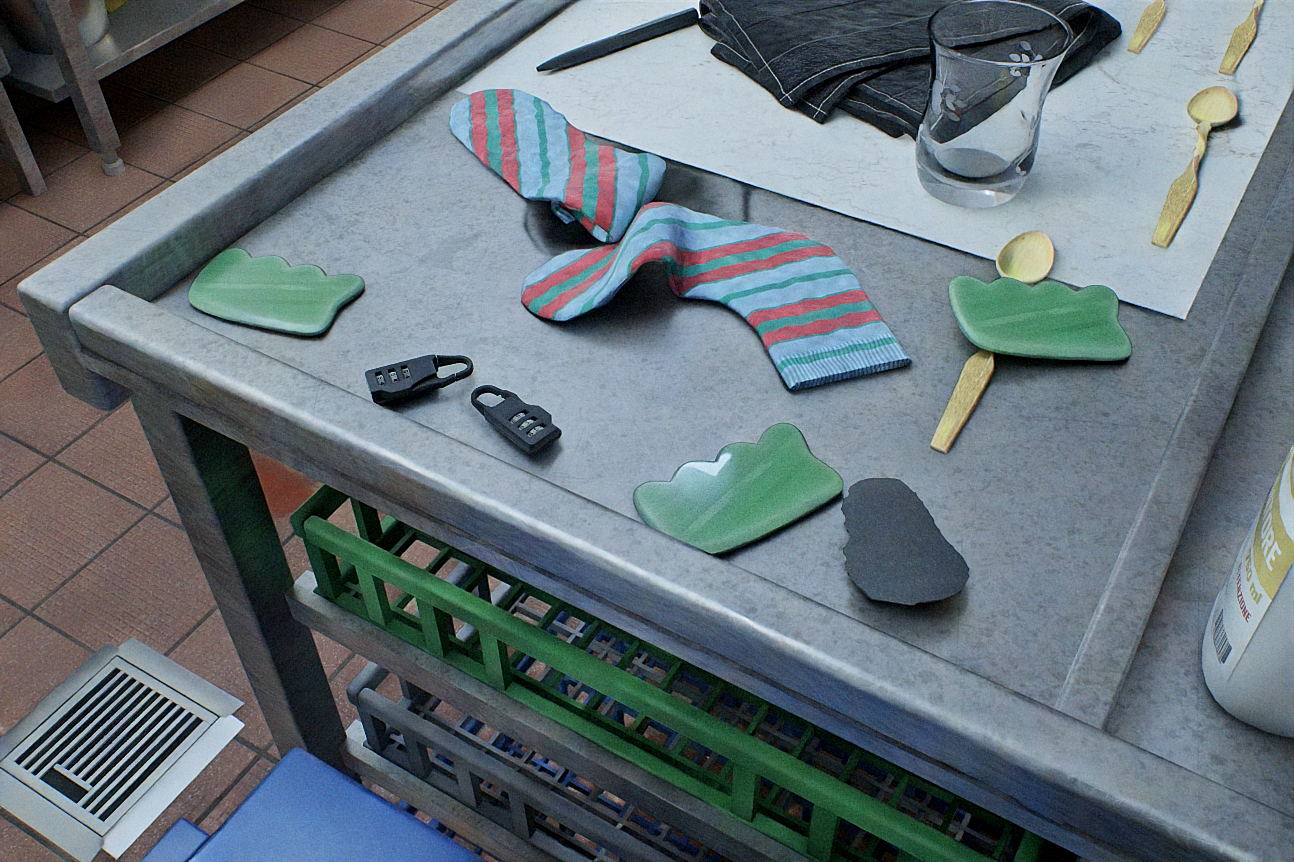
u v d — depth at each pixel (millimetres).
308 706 936
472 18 875
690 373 649
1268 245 692
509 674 798
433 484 558
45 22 2159
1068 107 831
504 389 642
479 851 1158
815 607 502
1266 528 458
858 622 498
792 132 815
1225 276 701
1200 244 720
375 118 808
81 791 1442
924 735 475
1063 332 652
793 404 631
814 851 714
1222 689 493
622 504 584
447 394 640
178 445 726
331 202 767
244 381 605
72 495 1778
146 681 1544
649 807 759
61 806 1425
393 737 1015
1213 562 555
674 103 843
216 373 610
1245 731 494
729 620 500
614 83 864
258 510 800
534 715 785
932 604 540
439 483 557
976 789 479
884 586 530
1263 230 702
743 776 704
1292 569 439
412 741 945
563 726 779
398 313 688
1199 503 580
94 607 1634
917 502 570
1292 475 440
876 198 759
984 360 647
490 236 739
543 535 535
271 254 729
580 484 594
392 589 1648
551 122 814
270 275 704
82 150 2435
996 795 475
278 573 843
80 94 2243
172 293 704
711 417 625
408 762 990
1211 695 506
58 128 2494
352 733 1035
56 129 2491
